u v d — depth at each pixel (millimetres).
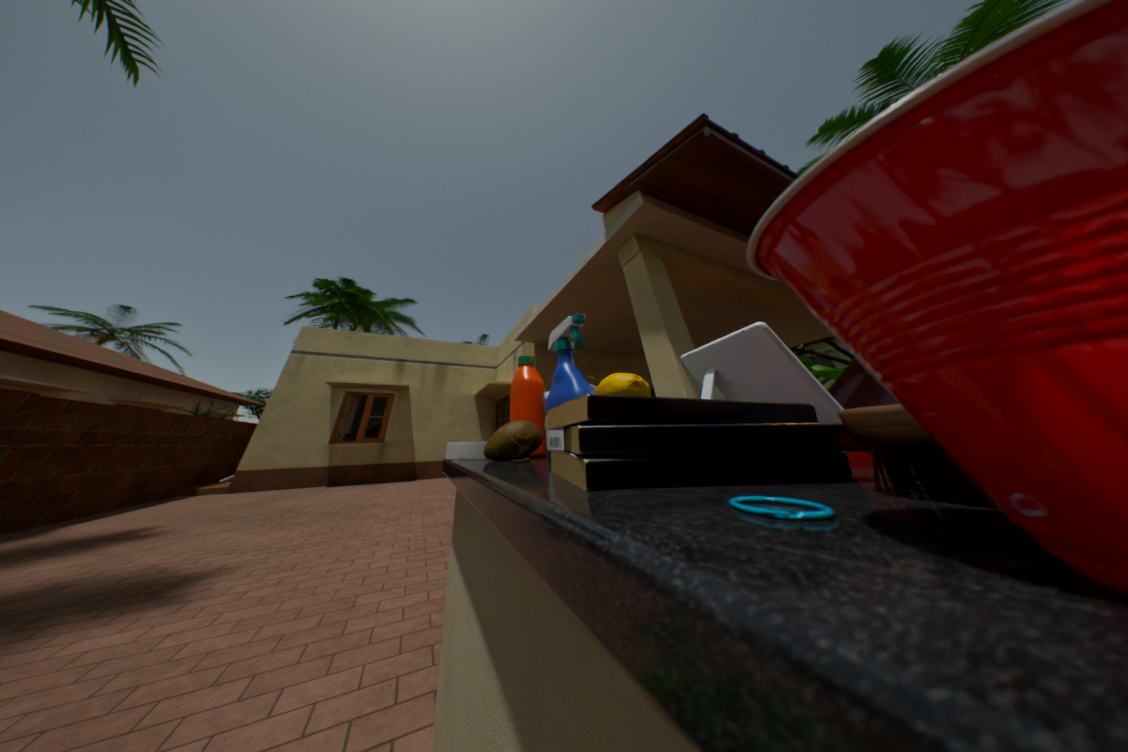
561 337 427
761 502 113
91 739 645
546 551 107
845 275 71
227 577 1439
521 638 179
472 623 287
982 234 50
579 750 115
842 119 6812
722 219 2189
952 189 53
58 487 2633
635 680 62
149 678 814
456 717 287
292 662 860
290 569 1513
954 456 62
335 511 2824
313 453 4711
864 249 66
